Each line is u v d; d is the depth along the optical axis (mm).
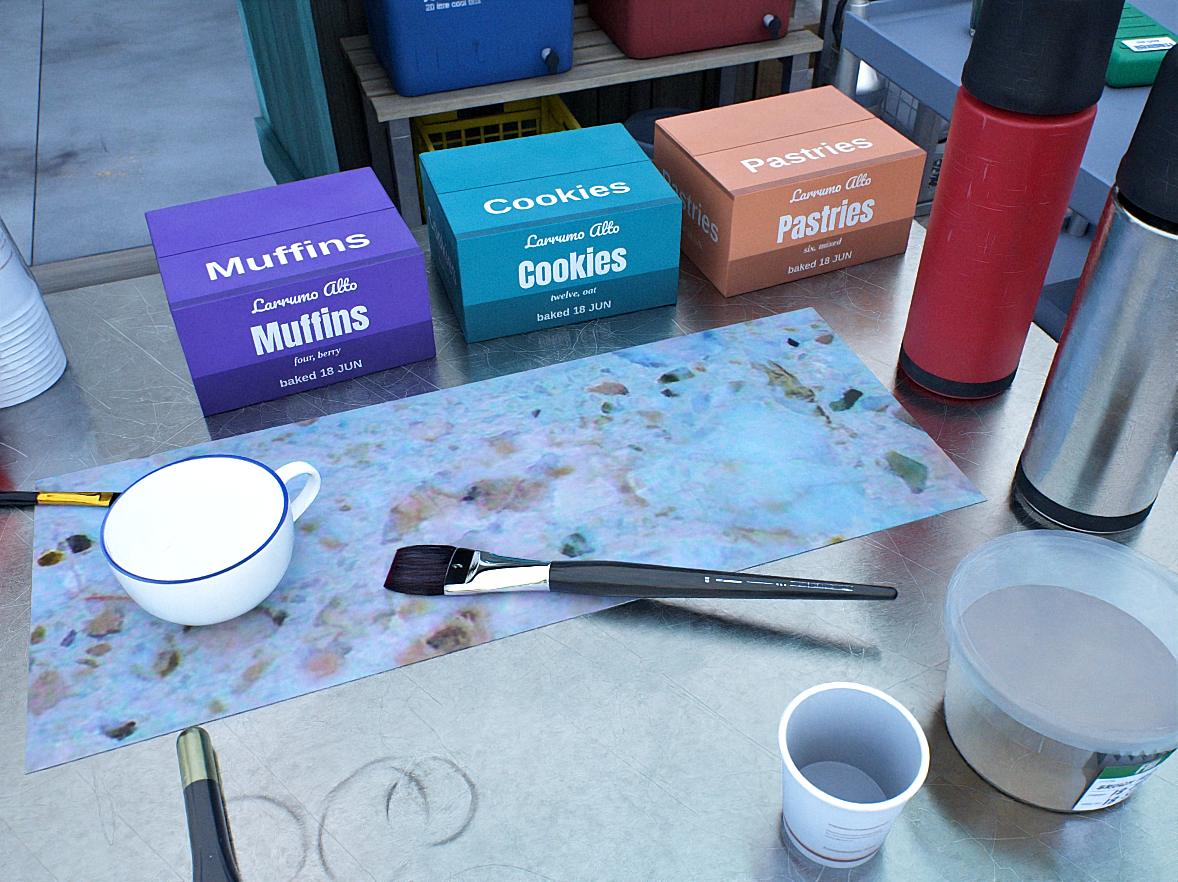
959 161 635
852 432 701
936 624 584
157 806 510
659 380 744
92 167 2832
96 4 3717
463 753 529
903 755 476
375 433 707
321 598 603
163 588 540
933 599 597
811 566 616
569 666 567
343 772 522
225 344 695
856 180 797
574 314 791
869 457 683
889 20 1252
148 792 516
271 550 561
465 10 2058
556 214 747
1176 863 483
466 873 483
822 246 824
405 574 611
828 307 808
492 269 746
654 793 511
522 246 742
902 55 1140
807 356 762
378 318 729
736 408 721
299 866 487
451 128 2515
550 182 781
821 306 809
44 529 646
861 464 678
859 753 501
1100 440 590
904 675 560
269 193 773
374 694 555
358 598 602
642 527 640
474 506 655
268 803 510
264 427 714
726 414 716
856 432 701
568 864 486
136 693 557
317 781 519
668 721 541
